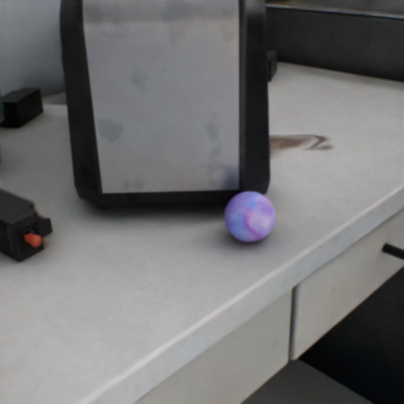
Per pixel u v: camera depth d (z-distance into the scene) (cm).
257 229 36.8
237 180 40.4
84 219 42.7
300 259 37.2
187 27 35.9
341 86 74.1
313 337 46.9
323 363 109.0
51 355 29.2
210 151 39.5
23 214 37.1
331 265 45.1
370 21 77.4
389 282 90.6
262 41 37.1
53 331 30.9
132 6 35.7
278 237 39.2
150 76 37.2
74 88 38.4
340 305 48.9
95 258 37.6
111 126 38.8
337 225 40.5
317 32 84.1
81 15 35.8
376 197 44.3
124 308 32.6
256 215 36.6
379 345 96.8
